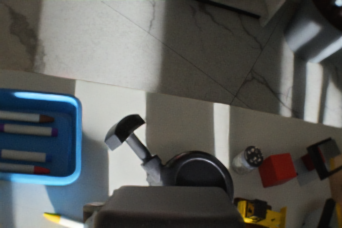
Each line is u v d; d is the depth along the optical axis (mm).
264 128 532
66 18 1140
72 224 365
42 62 1032
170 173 388
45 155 386
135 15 1248
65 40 1097
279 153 520
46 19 1111
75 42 1107
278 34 1492
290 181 503
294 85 1368
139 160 439
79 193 394
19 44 1032
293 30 1409
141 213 69
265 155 509
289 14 1611
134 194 86
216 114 513
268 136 528
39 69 1018
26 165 374
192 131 485
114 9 1230
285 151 526
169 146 463
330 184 525
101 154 426
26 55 1024
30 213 363
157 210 71
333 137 581
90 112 447
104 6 1221
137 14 1254
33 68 1012
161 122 475
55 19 1123
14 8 1089
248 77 1292
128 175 425
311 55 1415
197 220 67
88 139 429
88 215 162
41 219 364
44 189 382
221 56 1294
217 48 1307
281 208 469
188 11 1353
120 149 438
